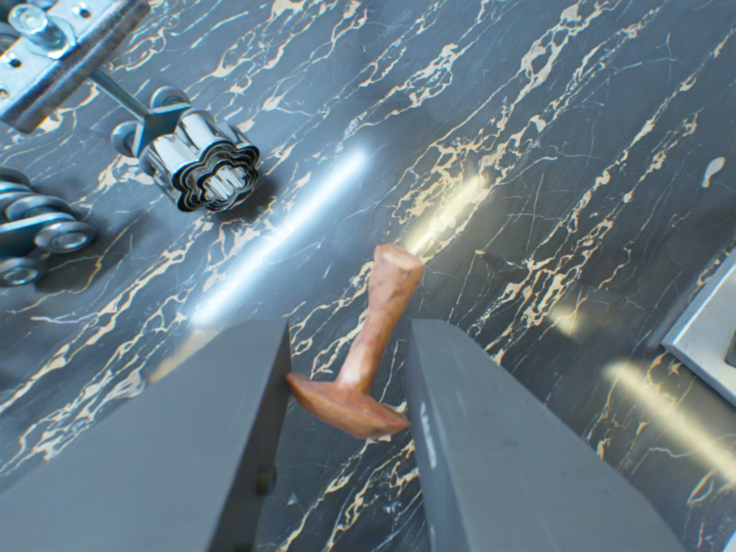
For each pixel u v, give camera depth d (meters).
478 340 0.339
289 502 0.309
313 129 0.357
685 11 0.403
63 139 0.339
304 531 0.307
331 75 0.366
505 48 0.384
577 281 0.353
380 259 0.094
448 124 0.367
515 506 0.053
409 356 0.100
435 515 0.066
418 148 0.361
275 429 0.081
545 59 0.385
